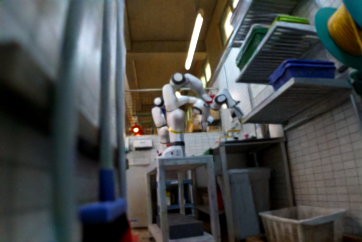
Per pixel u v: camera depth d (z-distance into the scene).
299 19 1.270
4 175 0.182
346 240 1.084
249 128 2.597
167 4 3.484
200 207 2.763
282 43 1.365
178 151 1.651
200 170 2.799
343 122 1.185
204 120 2.183
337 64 1.200
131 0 3.325
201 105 2.117
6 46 0.147
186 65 3.513
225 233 2.093
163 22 3.909
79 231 0.369
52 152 0.196
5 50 0.146
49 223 0.262
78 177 0.397
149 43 4.388
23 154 0.219
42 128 0.260
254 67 1.683
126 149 3.170
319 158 1.411
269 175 1.827
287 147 1.815
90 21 0.505
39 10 0.252
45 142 0.275
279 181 1.947
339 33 0.837
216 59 3.782
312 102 1.422
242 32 1.834
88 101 0.492
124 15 3.335
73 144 0.208
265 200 1.783
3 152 0.184
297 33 1.258
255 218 1.741
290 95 1.300
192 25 4.045
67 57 0.224
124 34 3.790
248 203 1.765
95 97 0.557
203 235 1.493
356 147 1.087
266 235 1.432
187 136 3.426
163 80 6.164
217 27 3.610
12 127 0.201
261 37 1.452
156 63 5.276
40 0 0.252
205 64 4.853
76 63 0.231
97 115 0.573
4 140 0.187
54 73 0.309
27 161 0.227
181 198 2.283
